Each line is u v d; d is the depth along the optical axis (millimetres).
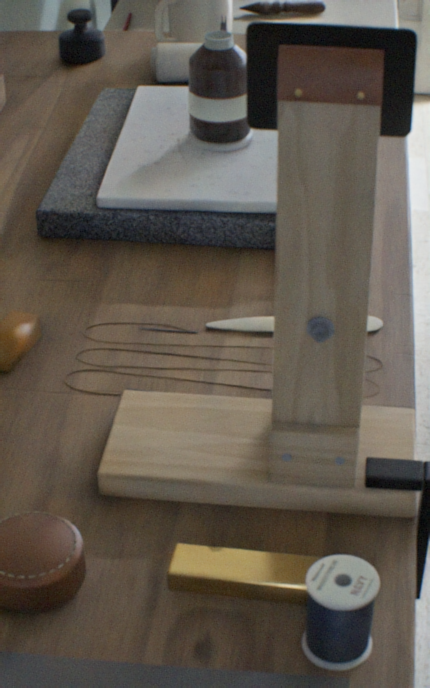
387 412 899
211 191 1131
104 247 1145
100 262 1124
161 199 1124
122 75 1478
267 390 961
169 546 829
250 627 768
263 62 697
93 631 771
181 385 971
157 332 1030
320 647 731
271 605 782
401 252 1120
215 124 1180
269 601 784
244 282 1087
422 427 2308
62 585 775
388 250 1123
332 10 2047
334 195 724
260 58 696
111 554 825
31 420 943
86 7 2620
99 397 963
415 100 3507
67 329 1039
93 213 1134
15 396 968
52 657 752
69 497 872
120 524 848
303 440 815
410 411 898
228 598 789
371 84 682
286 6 2017
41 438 925
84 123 1293
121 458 869
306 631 743
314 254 748
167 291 1080
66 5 2440
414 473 826
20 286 1097
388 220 1168
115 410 949
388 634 758
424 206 2989
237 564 785
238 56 1152
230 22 1502
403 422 889
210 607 783
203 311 1053
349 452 815
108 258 1129
